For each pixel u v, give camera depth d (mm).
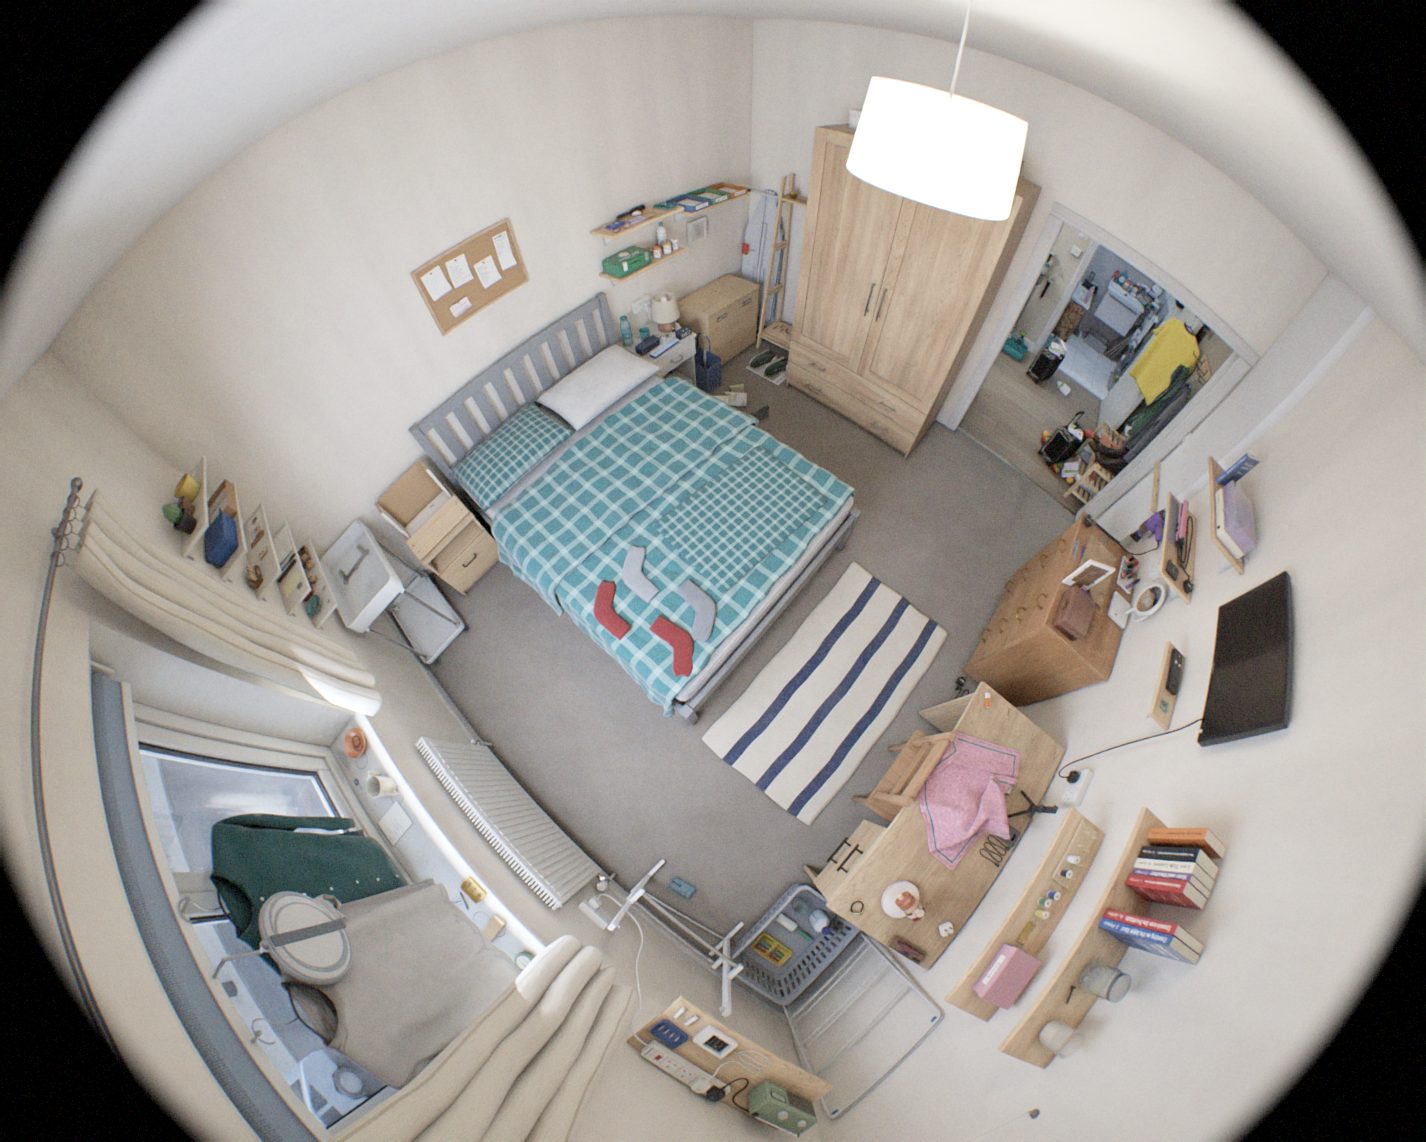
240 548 1008
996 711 1567
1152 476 1848
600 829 2061
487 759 1942
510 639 2498
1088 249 2395
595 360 2523
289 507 1550
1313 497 568
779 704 2328
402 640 2372
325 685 1065
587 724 2297
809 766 2186
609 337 2629
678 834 2055
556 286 2106
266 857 538
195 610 622
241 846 496
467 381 2078
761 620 2166
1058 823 1207
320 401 1425
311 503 1658
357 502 1913
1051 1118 282
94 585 305
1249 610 738
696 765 2206
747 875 1958
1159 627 1295
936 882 1304
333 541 1892
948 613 2518
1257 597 717
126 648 425
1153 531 1653
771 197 2469
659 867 1965
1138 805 882
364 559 1941
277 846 597
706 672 1884
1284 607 583
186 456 938
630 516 2134
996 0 239
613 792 2146
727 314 2974
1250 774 518
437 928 810
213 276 675
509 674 2410
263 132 422
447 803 1406
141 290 429
